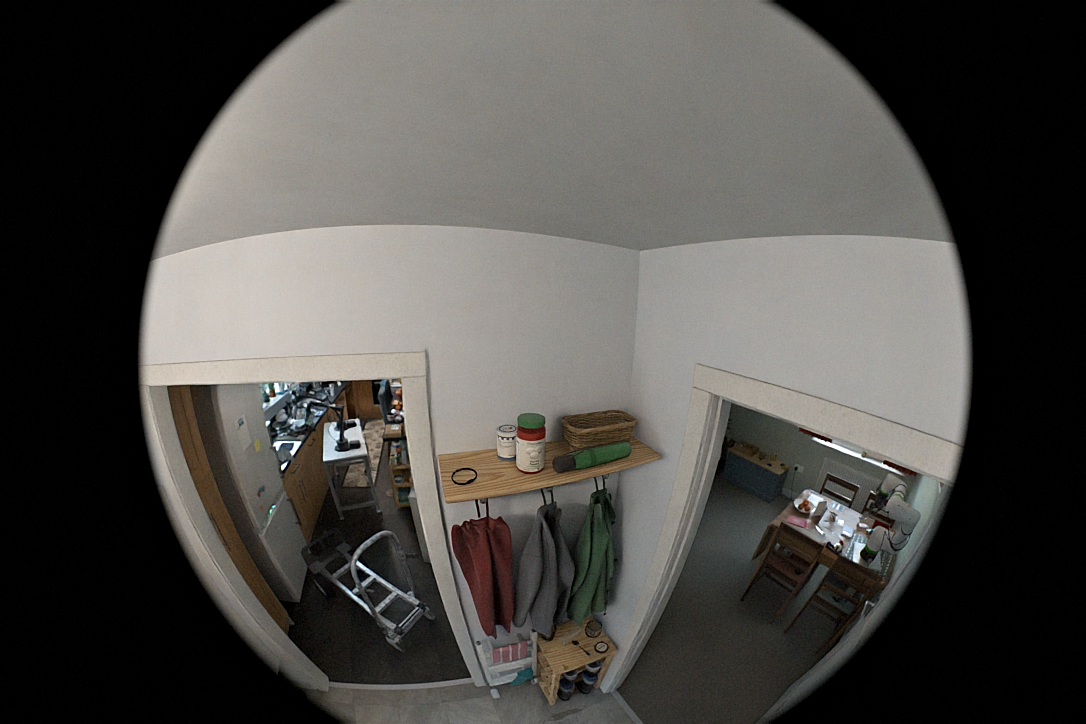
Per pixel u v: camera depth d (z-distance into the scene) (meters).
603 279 0.945
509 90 0.201
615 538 1.155
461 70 0.165
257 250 0.505
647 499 0.981
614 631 1.118
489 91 0.201
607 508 1.028
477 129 0.271
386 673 1.042
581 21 0.114
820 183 0.249
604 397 1.033
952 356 0.186
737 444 3.745
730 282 0.670
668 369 0.896
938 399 0.213
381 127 0.232
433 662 1.251
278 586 1.197
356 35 0.092
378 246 0.661
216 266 0.443
